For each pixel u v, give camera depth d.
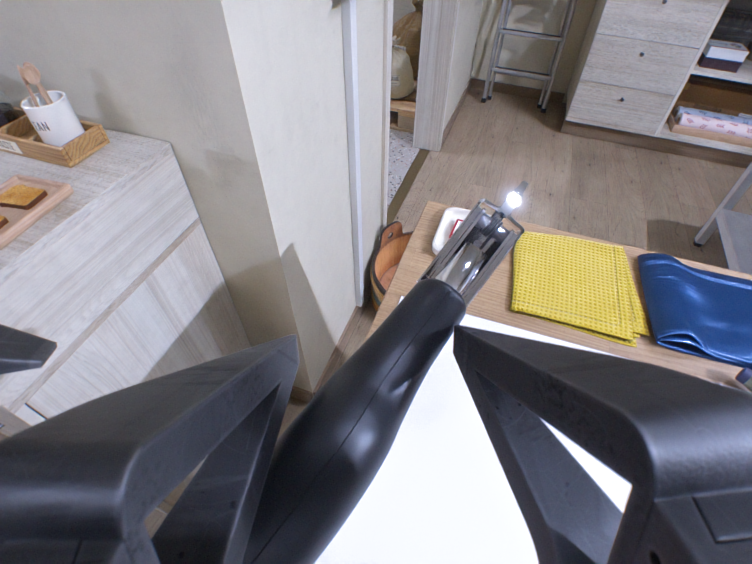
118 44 0.621
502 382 0.091
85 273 0.635
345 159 1.082
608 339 0.464
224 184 0.767
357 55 0.980
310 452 0.099
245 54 0.595
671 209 2.131
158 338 0.834
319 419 0.103
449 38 1.998
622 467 0.054
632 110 2.379
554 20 2.629
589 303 0.492
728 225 1.690
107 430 0.054
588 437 0.061
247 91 0.622
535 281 0.514
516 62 2.882
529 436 0.092
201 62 0.596
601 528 0.075
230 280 1.005
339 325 1.427
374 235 1.568
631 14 2.066
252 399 0.087
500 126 2.697
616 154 2.493
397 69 2.455
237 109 0.635
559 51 2.598
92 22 0.608
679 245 1.941
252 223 0.820
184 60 0.603
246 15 0.574
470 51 2.729
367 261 1.567
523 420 0.096
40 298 0.575
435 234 0.561
